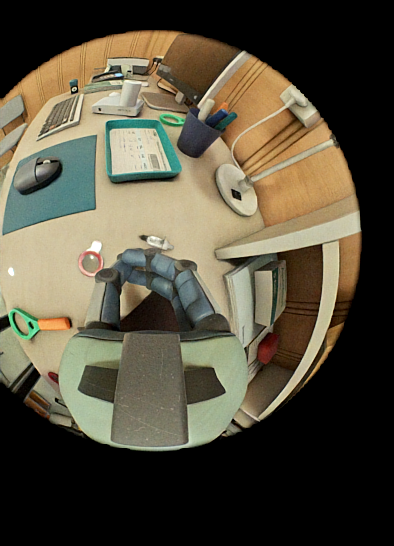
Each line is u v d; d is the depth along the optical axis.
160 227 0.200
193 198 0.225
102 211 0.184
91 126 0.208
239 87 0.126
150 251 0.115
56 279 0.150
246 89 0.115
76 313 0.149
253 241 0.134
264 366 0.197
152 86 0.329
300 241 0.069
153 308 0.146
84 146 0.192
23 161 0.152
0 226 0.126
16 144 0.419
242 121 0.209
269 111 0.112
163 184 0.216
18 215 0.141
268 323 0.152
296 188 0.156
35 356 0.100
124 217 0.190
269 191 0.238
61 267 0.156
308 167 0.100
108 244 0.178
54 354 0.118
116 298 0.081
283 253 0.232
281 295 0.165
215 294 0.203
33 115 0.438
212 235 0.221
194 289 0.070
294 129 0.082
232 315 0.194
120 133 0.213
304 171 0.116
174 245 0.200
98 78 0.259
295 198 0.167
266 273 0.174
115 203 0.191
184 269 0.089
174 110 0.278
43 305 0.135
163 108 0.265
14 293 0.120
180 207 0.215
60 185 0.170
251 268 0.204
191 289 0.071
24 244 0.142
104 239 0.178
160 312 0.150
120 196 0.194
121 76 0.271
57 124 0.172
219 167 0.244
